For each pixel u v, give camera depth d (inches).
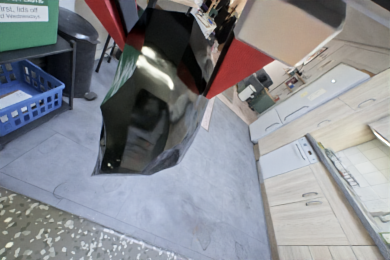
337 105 70.63
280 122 93.85
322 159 60.22
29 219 3.50
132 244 4.51
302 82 135.72
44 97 29.25
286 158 75.88
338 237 44.60
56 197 28.14
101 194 32.98
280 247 55.00
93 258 3.83
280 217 61.26
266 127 102.30
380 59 89.22
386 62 85.28
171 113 2.03
